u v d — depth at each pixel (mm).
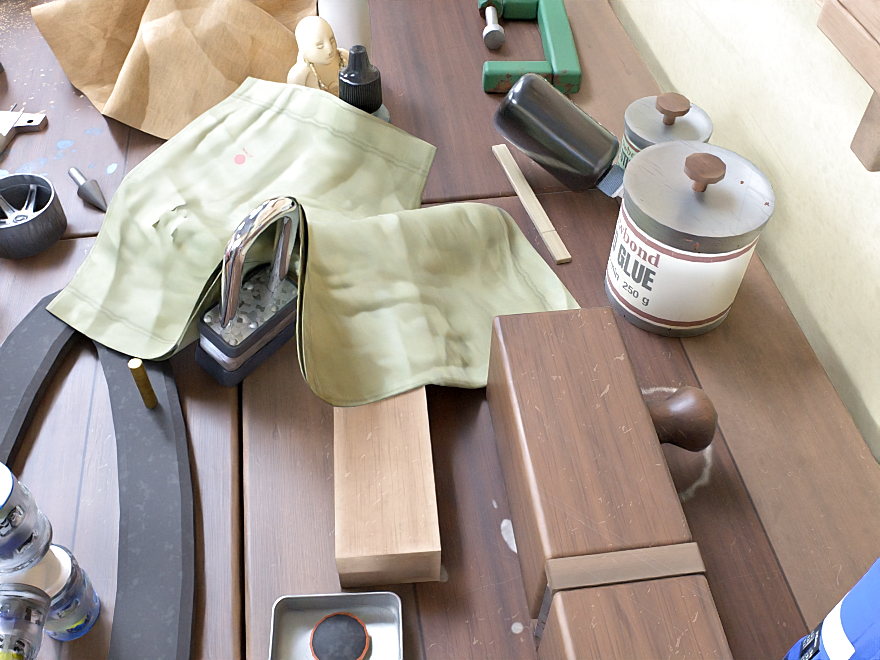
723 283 453
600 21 717
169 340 457
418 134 605
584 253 526
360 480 382
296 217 386
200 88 595
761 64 539
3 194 534
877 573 266
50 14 610
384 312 444
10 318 483
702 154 442
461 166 581
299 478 417
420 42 689
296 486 414
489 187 567
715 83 605
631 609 309
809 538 398
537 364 385
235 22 580
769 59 528
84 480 414
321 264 443
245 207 478
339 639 358
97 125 608
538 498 339
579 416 366
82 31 624
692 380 461
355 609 371
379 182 511
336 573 384
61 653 357
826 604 377
